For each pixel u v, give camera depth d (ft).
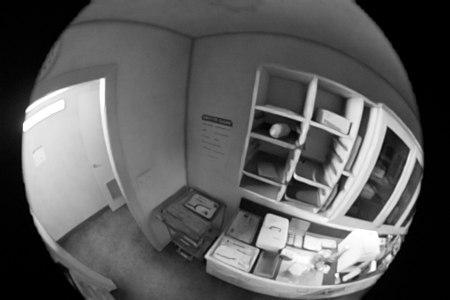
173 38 2.335
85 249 2.337
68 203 2.693
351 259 1.269
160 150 3.513
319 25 0.942
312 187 2.465
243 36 2.329
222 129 3.580
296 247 2.771
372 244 1.030
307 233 3.180
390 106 0.910
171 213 3.664
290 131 2.667
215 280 3.589
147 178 3.286
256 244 2.963
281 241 2.668
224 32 2.403
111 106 1.801
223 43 2.622
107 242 3.587
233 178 3.986
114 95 1.771
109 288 1.322
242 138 3.397
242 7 1.182
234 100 3.128
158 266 3.667
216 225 5.404
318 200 2.054
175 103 3.448
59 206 2.012
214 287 3.262
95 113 3.622
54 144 1.918
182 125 4.031
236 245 2.933
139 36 1.570
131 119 2.396
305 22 1.070
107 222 4.623
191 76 3.422
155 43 2.018
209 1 1.046
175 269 3.771
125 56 1.595
